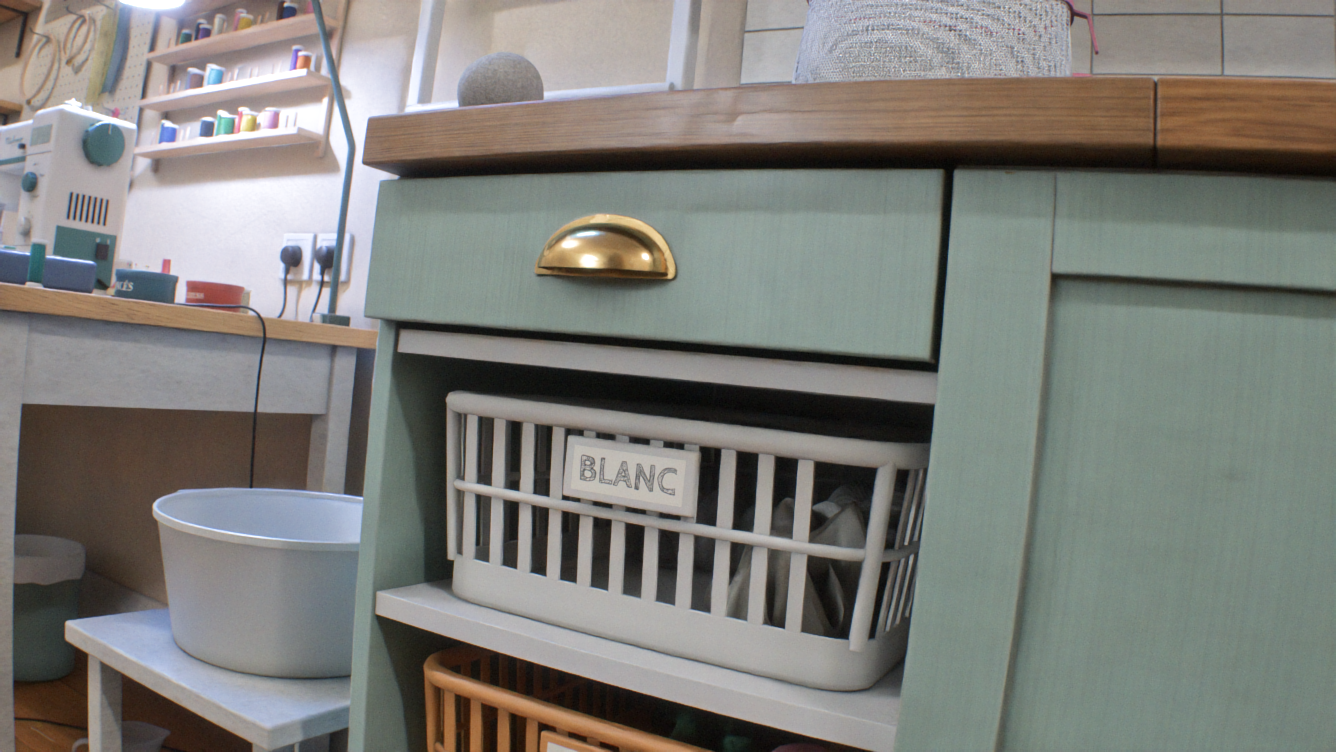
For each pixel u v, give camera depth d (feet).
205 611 2.952
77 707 5.165
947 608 1.601
